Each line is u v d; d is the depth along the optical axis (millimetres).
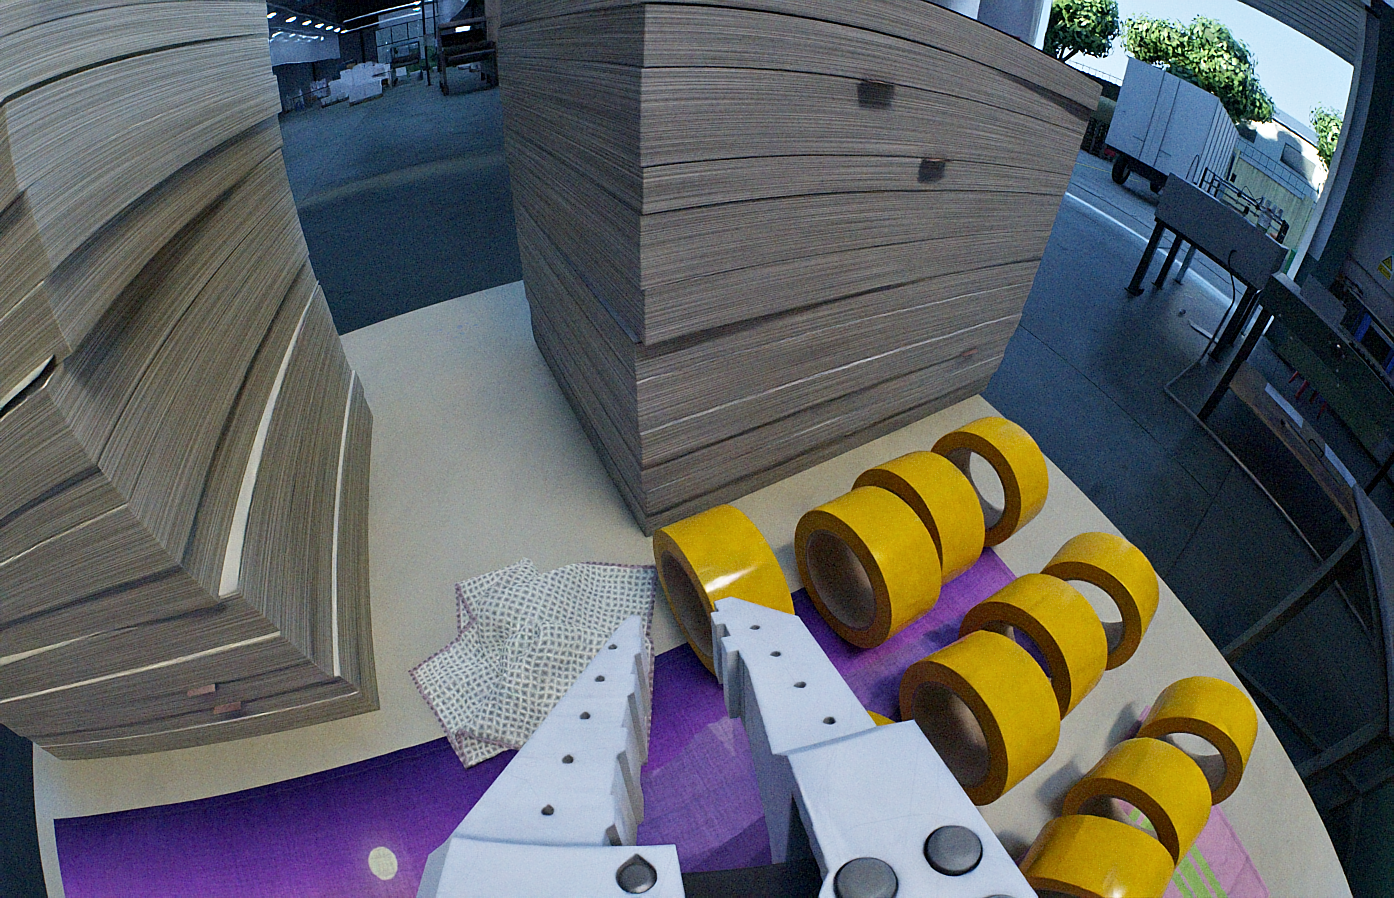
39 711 122
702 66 199
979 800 265
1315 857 169
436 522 445
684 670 373
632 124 214
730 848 285
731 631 99
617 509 473
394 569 407
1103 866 183
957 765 303
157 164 122
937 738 324
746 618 104
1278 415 1724
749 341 356
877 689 368
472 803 287
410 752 303
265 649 220
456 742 313
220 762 252
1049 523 492
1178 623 404
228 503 213
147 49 81
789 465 497
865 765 53
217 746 260
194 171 164
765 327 354
